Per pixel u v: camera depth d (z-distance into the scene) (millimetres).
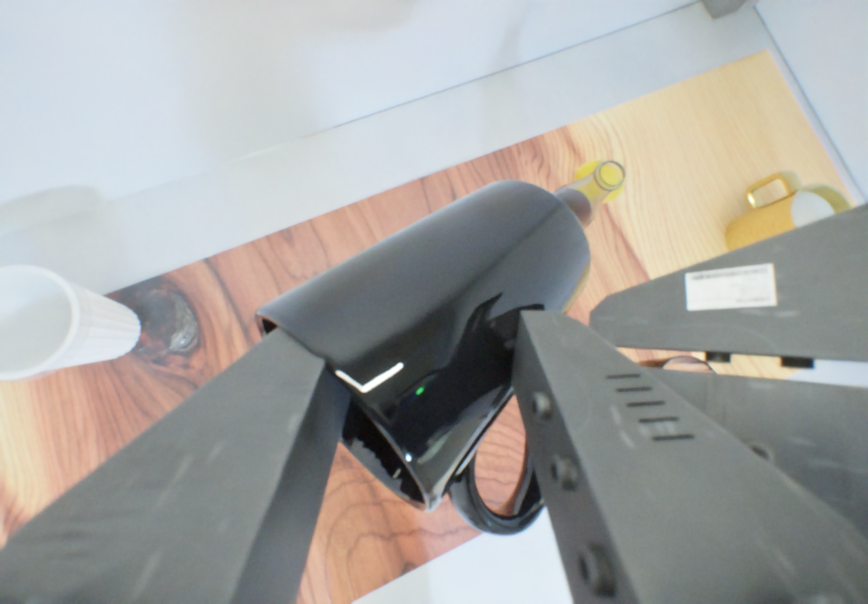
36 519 52
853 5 481
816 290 80
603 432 64
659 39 563
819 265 80
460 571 435
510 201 132
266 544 52
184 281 451
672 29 567
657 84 552
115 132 375
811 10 527
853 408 74
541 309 118
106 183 431
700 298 92
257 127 443
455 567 435
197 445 62
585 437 63
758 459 59
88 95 331
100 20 283
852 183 556
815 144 556
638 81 550
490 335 102
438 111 515
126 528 50
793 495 54
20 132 338
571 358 81
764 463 59
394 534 432
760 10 581
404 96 499
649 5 536
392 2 364
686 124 543
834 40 517
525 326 94
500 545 443
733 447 61
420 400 86
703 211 526
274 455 60
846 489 74
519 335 101
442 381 90
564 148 520
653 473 57
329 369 81
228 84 374
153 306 444
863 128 526
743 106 555
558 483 61
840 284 77
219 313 449
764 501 53
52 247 446
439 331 94
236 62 356
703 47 568
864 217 76
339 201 485
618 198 517
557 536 70
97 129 364
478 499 120
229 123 420
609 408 69
